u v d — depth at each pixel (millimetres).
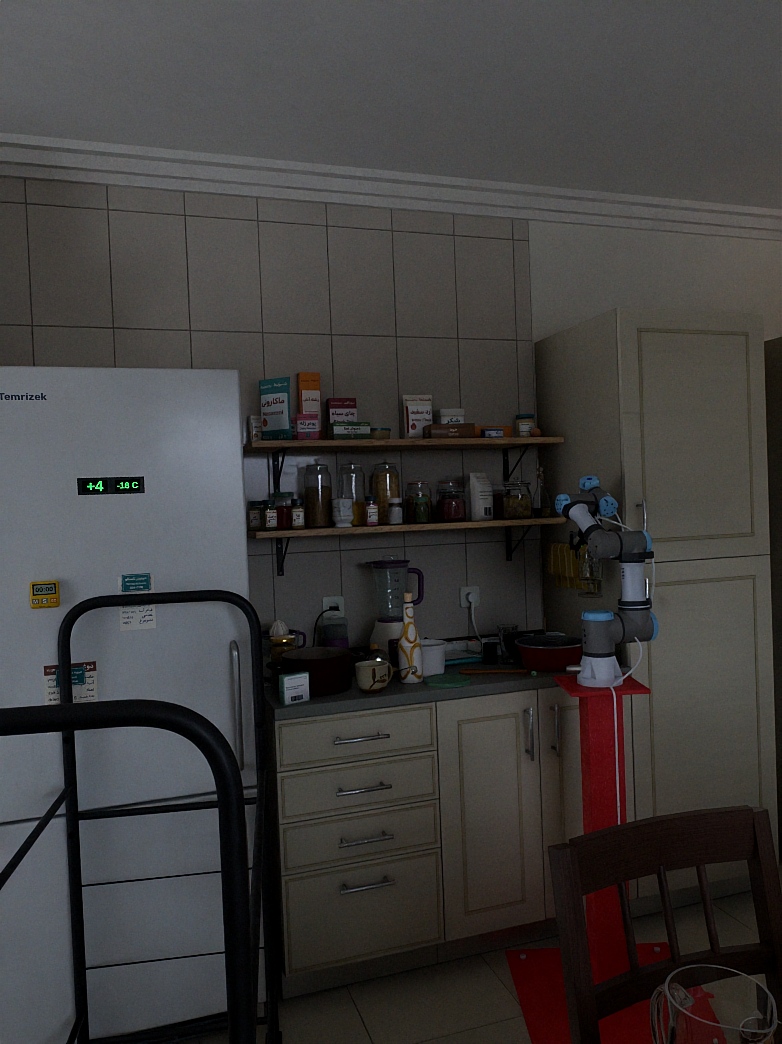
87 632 2034
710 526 2740
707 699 2743
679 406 2696
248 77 2240
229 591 2048
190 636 2115
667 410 2681
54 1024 2018
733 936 2612
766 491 2814
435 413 3051
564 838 2569
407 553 3020
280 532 2616
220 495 2136
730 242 3476
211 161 2703
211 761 867
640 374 2644
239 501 2152
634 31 2092
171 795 2103
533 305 3178
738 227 3453
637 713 2654
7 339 2583
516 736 2513
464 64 2217
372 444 2712
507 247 3141
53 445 2005
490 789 2488
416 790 2411
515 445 2986
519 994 2331
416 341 3024
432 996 2357
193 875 2122
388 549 2997
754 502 2798
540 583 3199
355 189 2898
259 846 1576
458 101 2421
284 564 2874
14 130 2492
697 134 2707
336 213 2923
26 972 1996
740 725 2787
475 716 2470
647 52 2194
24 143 2521
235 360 2813
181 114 2433
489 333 3119
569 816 2577
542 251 3189
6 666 1976
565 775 2571
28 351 2603
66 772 1985
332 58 2162
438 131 2611
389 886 2386
